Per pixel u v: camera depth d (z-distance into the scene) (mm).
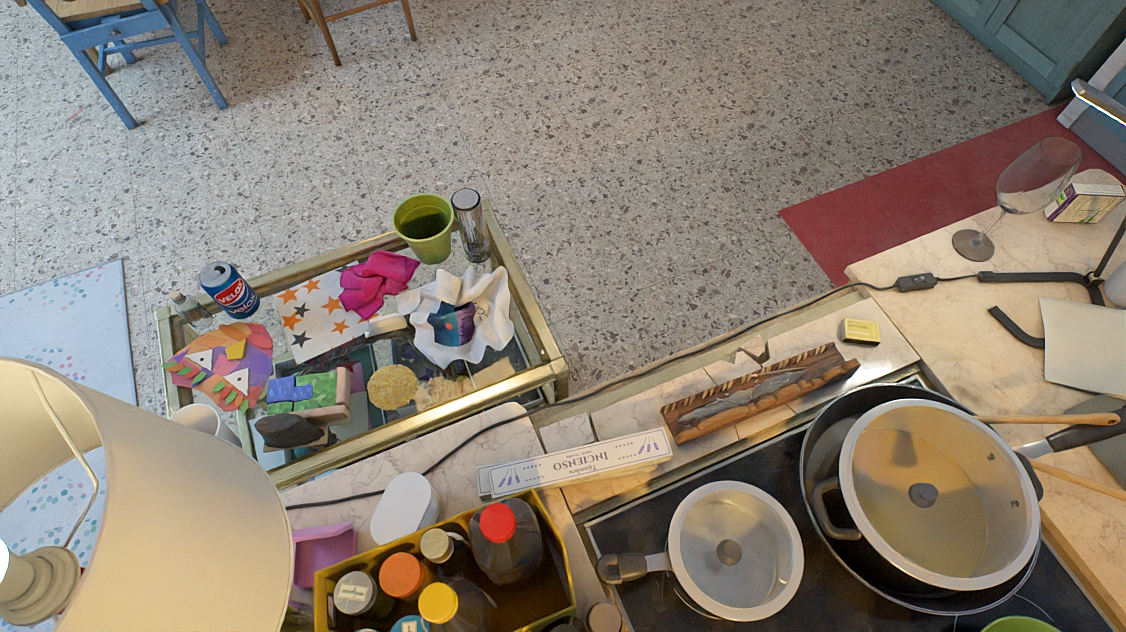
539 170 2310
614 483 893
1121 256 1070
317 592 704
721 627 816
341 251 1277
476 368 1457
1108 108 709
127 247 2167
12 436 582
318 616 695
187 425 1022
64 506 1721
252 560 544
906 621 816
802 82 2520
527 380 1128
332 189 2282
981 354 983
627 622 819
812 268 2075
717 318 1987
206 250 2154
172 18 2190
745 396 939
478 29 2721
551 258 2113
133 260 2139
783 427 951
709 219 2184
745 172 2288
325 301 1220
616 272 2080
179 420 1005
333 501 882
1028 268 1062
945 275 1057
